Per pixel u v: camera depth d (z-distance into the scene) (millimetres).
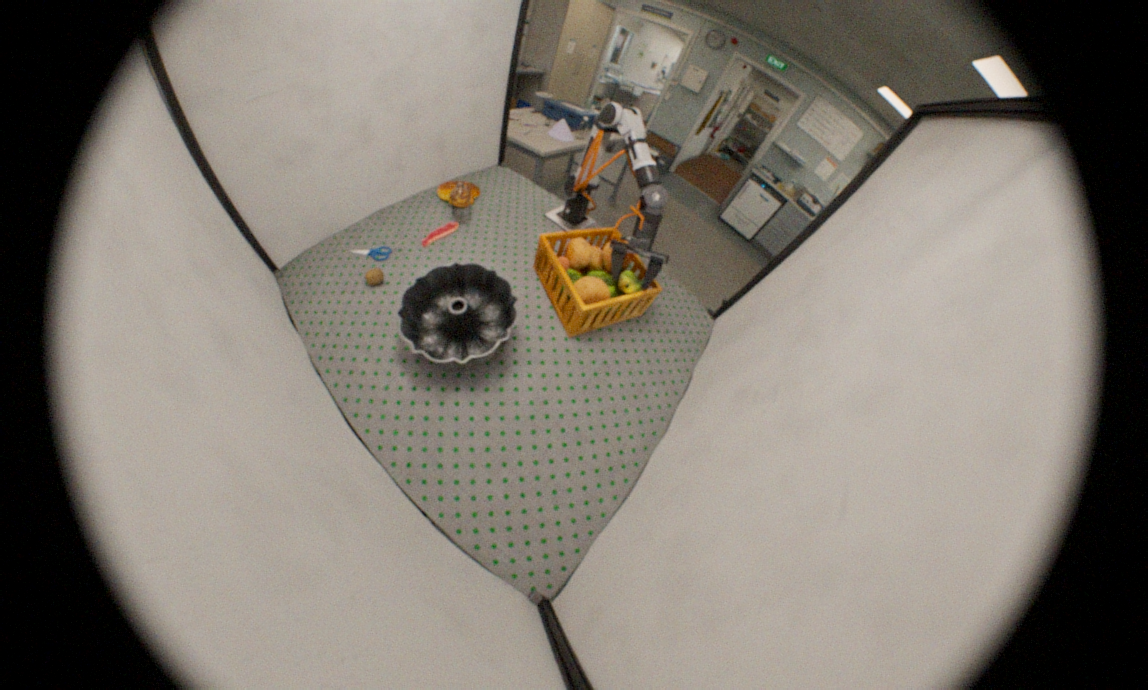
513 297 557
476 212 802
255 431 141
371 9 239
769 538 169
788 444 235
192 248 133
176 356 78
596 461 521
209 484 62
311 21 171
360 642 75
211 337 133
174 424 55
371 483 303
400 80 444
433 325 564
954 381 83
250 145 253
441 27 392
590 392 598
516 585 358
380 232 660
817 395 238
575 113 1473
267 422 170
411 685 68
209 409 96
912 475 88
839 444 171
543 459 496
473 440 477
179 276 102
